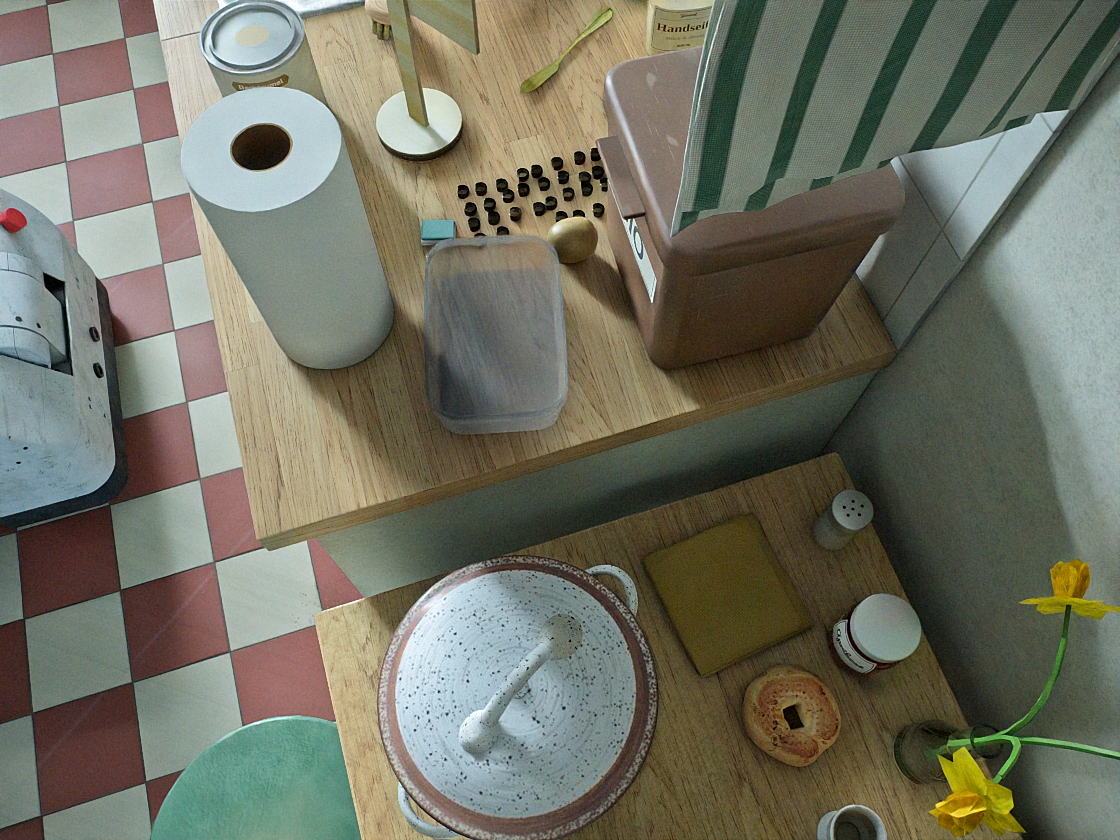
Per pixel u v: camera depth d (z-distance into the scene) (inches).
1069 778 31.69
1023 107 19.46
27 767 61.01
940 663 38.71
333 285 29.03
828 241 27.18
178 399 72.35
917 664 36.11
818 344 34.35
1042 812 34.05
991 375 29.57
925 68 16.58
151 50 87.46
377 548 36.25
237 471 69.94
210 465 70.11
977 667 35.76
